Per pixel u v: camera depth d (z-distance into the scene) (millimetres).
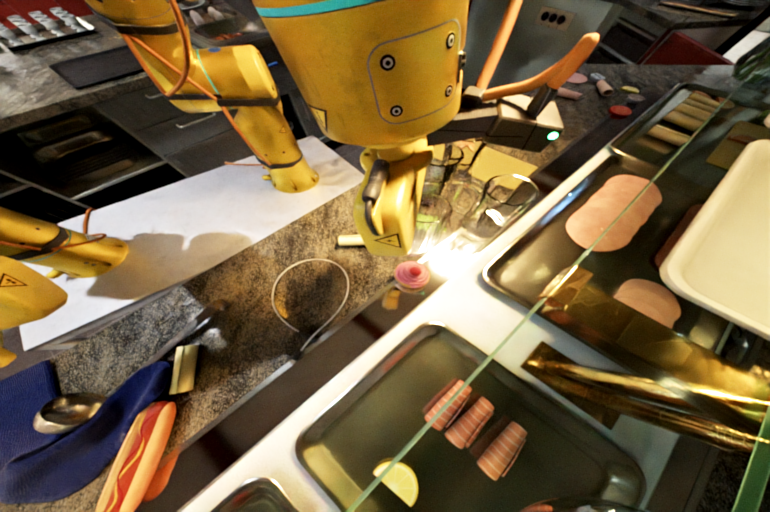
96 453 326
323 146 932
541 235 456
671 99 692
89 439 322
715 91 701
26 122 832
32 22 2792
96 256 634
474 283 408
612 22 1380
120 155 1124
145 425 324
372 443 300
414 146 209
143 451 313
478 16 1746
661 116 650
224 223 747
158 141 1137
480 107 162
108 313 608
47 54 1017
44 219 1160
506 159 630
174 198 797
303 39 103
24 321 198
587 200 500
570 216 479
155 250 698
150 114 1046
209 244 709
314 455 287
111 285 644
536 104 144
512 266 423
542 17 1536
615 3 1298
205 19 1246
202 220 753
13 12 2678
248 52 457
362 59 105
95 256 632
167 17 367
